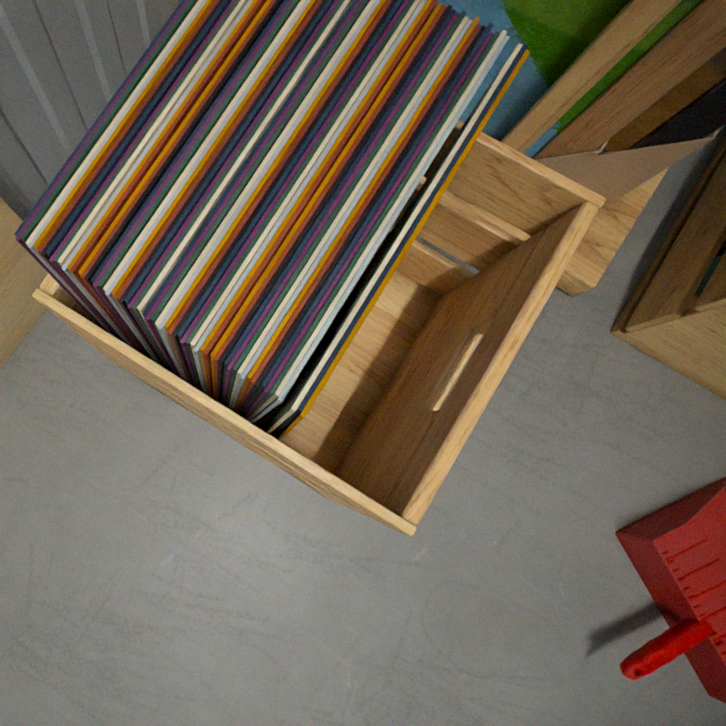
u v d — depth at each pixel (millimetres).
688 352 526
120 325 356
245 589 544
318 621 537
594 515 545
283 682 530
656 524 518
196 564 549
